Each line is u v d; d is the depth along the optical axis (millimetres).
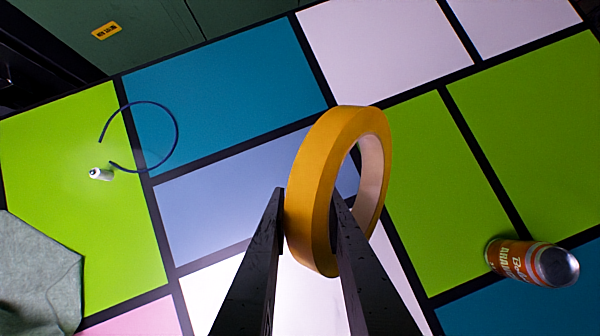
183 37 723
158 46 717
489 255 449
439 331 450
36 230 502
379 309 75
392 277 469
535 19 566
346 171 510
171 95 554
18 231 502
